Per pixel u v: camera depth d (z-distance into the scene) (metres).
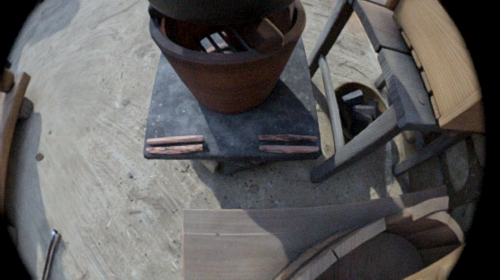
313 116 0.515
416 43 0.239
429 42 0.206
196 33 0.465
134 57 0.888
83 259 0.617
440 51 0.187
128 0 1.056
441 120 0.201
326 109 0.795
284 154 0.490
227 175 0.724
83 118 0.799
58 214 0.667
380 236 0.312
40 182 0.707
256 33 0.268
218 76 0.320
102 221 0.670
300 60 0.568
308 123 0.509
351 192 0.699
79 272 0.596
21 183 0.700
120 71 0.866
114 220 0.673
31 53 1.002
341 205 0.362
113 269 0.615
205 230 0.353
